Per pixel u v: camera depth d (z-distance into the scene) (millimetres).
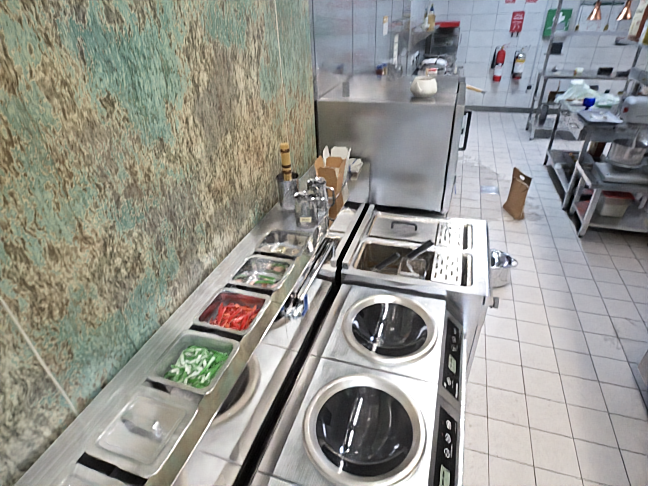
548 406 1971
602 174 3088
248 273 1264
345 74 2336
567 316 2514
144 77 852
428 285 1523
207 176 1133
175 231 1029
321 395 1157
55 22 646
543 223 3540
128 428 764
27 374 686
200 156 1088
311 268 1270
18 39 595
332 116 1912
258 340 953
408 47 4785
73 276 751
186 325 1009
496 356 2264
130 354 930
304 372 1249
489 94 6855
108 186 802
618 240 3246
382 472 978
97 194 779
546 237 3336
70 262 741
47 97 653
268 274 1278
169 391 911
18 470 690
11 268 635
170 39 911
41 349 706
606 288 2730
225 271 1208
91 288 796
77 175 730
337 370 1246
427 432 1052
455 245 1763
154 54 870
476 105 7021
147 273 949
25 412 691
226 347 955
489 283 1519
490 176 4506
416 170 1920
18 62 600
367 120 1866
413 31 4774
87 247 773
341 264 1672
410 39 4860
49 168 675
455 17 6403
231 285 1185
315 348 1334
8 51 584
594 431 1843
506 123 6328
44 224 680
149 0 833
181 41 948
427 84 1799
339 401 1172
